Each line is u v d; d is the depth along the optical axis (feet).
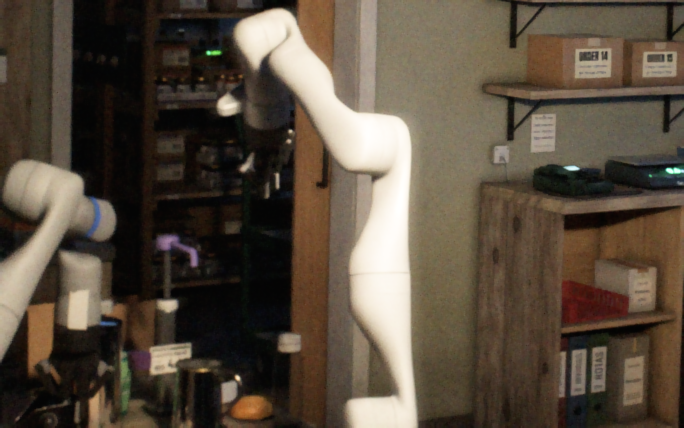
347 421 9.543
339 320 21.849
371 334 9.660
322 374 22.226
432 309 22.274
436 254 22.249
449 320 22.420
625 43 22.761
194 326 28.386
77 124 38.193
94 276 10.730
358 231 21.570
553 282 21.398
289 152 11.157
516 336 21.995
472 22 22.291
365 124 9.721
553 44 22.167
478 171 22.495
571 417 22.083
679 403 22.633
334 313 21.935
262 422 11.901
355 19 21.444
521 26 22.687
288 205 32.602
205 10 29.334
